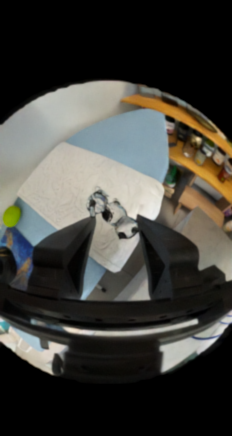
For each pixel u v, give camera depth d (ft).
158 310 0.189
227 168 1.724
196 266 0.235
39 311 0.209
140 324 0.242
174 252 0.235
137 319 0.195
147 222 0.378
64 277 0.249
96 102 1.495
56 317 0.228
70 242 0.276
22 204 1.317
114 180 1.219
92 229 0.442
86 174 1.270
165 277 0.250
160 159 1.220
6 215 1.107
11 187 1.425
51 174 1.332
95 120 1.852
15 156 1.196
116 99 1.704
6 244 1.238
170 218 3.971
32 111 0.854
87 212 1.187
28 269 1.149
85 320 0.206
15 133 0.944
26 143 1.206
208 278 1.371
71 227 0.352
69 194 1.247
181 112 1.416
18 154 1.216
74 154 1.352
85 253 0.386
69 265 0.367
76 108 1.356
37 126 1.142
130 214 1.112
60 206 1.233
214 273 1.397
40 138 1.331
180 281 0.217
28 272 1.143
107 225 1.140
